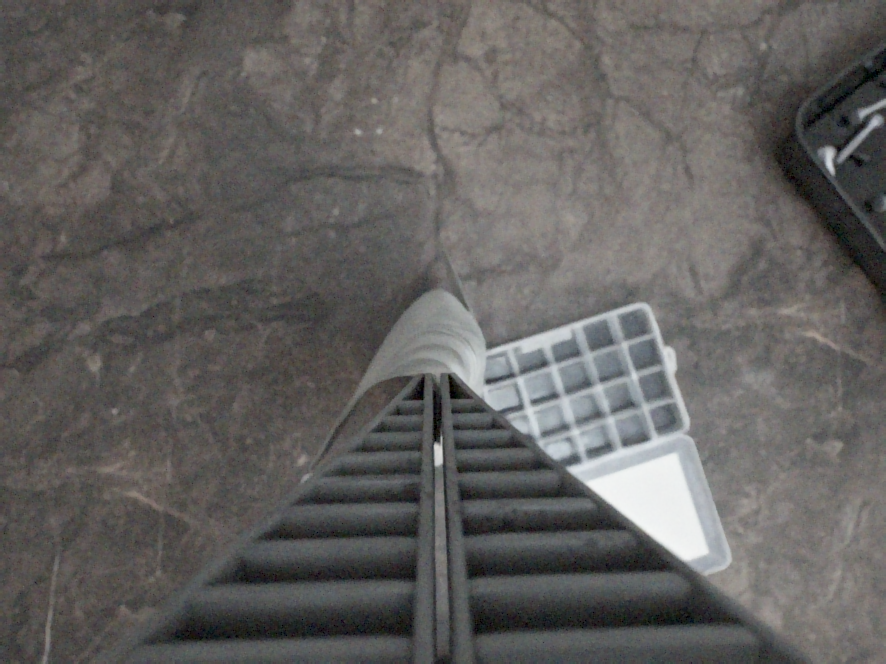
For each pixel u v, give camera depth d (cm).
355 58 51.3
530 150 51.4
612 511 8.6
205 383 49.3
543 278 50.7
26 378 48.9
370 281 50.3
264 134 50.7
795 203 51.8
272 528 8.6
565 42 52.0
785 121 52.2
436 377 15.8
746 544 50.0
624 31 52.3
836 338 51.2
